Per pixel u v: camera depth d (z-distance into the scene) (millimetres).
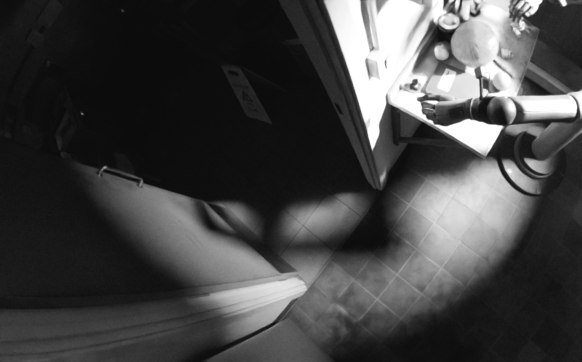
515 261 1262
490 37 615
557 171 1183
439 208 1543
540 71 1336
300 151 2042
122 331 556
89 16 3013
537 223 1238
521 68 687
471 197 1466
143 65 3449
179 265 948
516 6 552
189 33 2276
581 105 365
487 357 1196
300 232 1904
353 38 507
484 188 1438
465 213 1465
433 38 855
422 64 857
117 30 3507
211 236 1426
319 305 1732
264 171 2137
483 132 726
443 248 1483
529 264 1214
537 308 1122
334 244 1784
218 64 2685
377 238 1675
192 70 2861
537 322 1098
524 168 1264
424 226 1562
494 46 624
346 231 1769
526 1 519
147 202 1252
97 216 837
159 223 1144
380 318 1550
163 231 1103
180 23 1749
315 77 2065
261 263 1539
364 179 1792
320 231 1845
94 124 2404
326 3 392
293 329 1539
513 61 704
